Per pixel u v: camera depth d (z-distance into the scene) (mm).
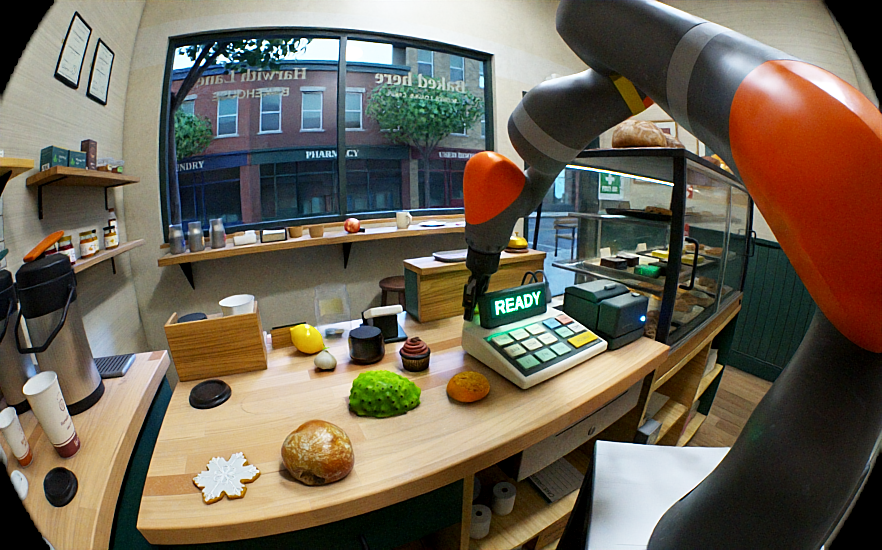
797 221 107
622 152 747
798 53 958
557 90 442
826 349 133
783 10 862
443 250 2401
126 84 1123
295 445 362
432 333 841
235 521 276
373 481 374
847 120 53
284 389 574
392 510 398
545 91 450
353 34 1776
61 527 111
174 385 1659
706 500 191
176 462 341
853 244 64
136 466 378
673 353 770
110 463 284
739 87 148
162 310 1562
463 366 675
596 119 437
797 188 102
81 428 321
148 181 1378
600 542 259
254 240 1629
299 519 314
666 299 697
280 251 1872
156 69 1212
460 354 727
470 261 728
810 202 92
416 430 480
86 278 903
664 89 251
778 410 152
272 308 1915
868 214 51
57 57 385
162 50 1189
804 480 93
